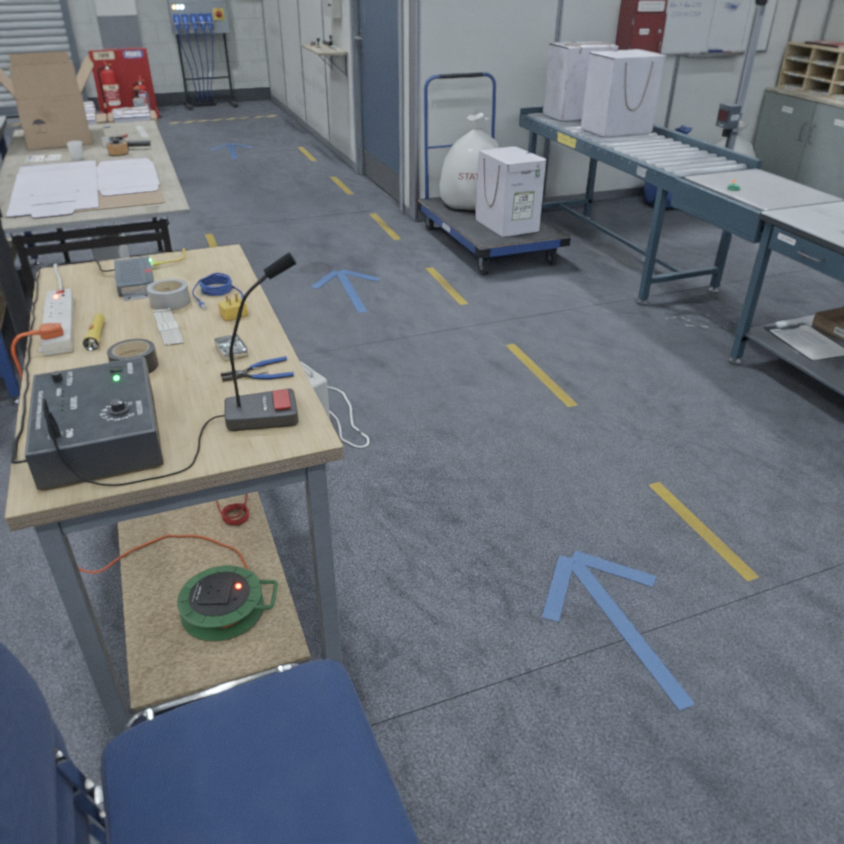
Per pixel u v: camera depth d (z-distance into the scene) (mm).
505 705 1907
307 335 3668
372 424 3004
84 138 3790
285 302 3996
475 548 2399
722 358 3508
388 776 1084
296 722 1141
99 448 1293
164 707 1202
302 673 1225
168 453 1401
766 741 1824
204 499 1414
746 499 2621
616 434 2959
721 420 3053
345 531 2462
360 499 2603
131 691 1721
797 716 1883
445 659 2028
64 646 2049
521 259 4565
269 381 1631
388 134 5420
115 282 2089
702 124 5609
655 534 2463
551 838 1622
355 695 1202
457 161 4553
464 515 2536
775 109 5569
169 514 2252
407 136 4969
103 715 1868
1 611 2152
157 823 1008
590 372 3381
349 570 2310
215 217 5198
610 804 1688
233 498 2320
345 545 2405
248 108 8542
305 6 6734
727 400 3187
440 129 4874
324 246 4725
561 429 2986
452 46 4621
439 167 5011
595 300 4057
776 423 3038
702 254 4675
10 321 3775
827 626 2134
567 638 2093
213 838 991
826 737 1833
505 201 4208
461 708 1899
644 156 3865
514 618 2153
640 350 3568
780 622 2146
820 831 1636
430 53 4594
